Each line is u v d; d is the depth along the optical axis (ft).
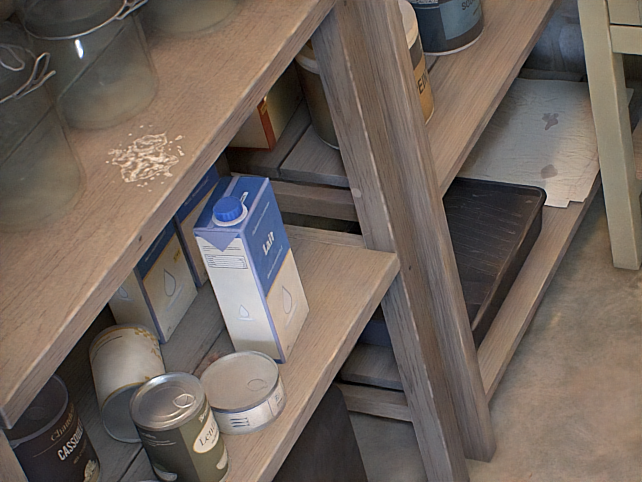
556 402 7.718
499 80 7.062
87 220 4.811
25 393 4.364
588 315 8.116
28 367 4.375
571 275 8.353
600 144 7.824
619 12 7.284
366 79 5.955
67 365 6.222
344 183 6.775
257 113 6.824
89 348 6.273
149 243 4.796
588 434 7.537
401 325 6.675
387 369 7.594
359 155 6.106
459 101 6.998
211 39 5.431
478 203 8.105
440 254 6.689
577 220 8.166
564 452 7.480
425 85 6.847
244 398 5.755
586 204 8.257
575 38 9.120
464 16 7.189
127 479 5.727
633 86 8.890
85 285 4.590
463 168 8.522
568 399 7.720
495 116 8.768
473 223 8.033
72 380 6.155
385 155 6.183
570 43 9.155
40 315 4.526
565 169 8.387
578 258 8.439
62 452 5.532
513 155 8.555
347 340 6.100
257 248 5.727
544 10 7.404
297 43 5.420
